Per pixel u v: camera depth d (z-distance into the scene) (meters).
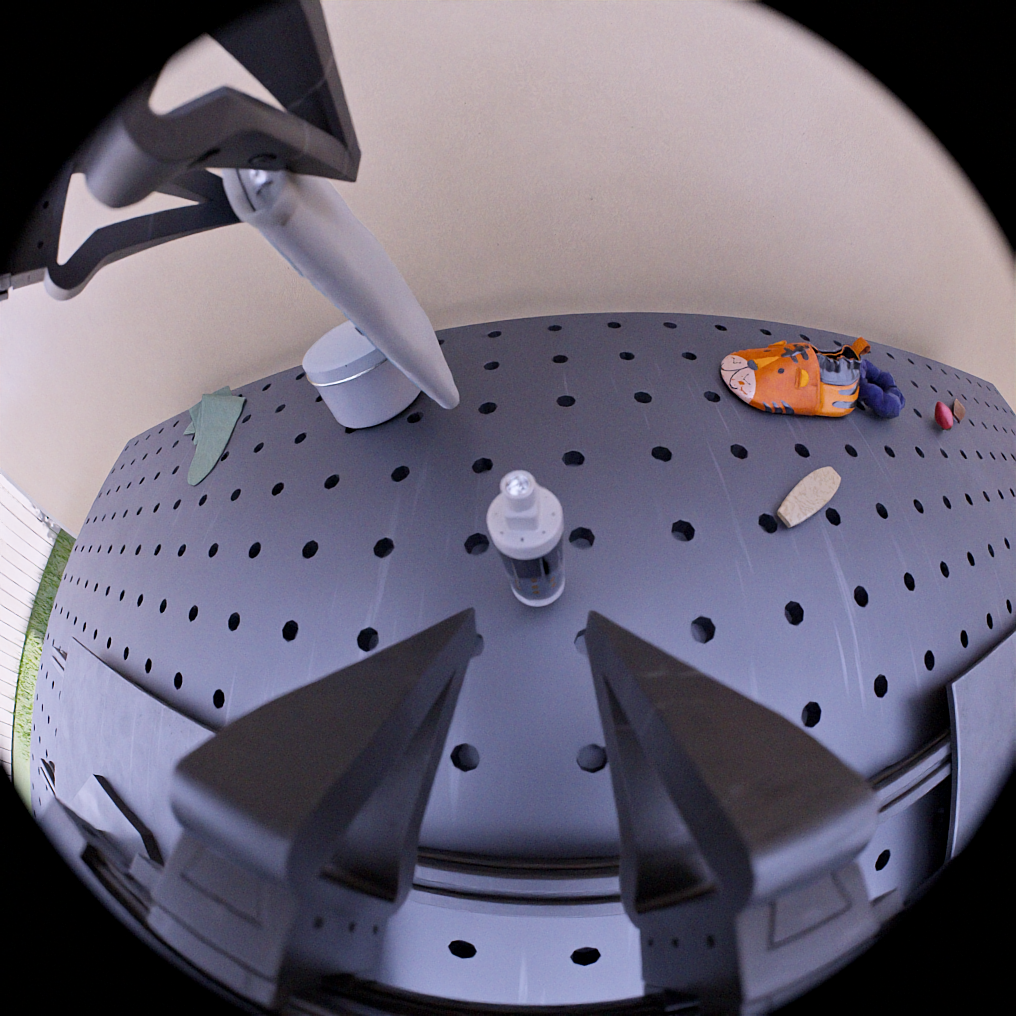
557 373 0.244
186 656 0.160
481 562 0.172
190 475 0.262
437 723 0.066
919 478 0.148
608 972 0.055
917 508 0.143
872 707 0.093
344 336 0.216
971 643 0.079
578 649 0.154
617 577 0.158
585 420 0.214
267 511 0.215
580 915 0.067
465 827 0.106
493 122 0.201
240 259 0.289
